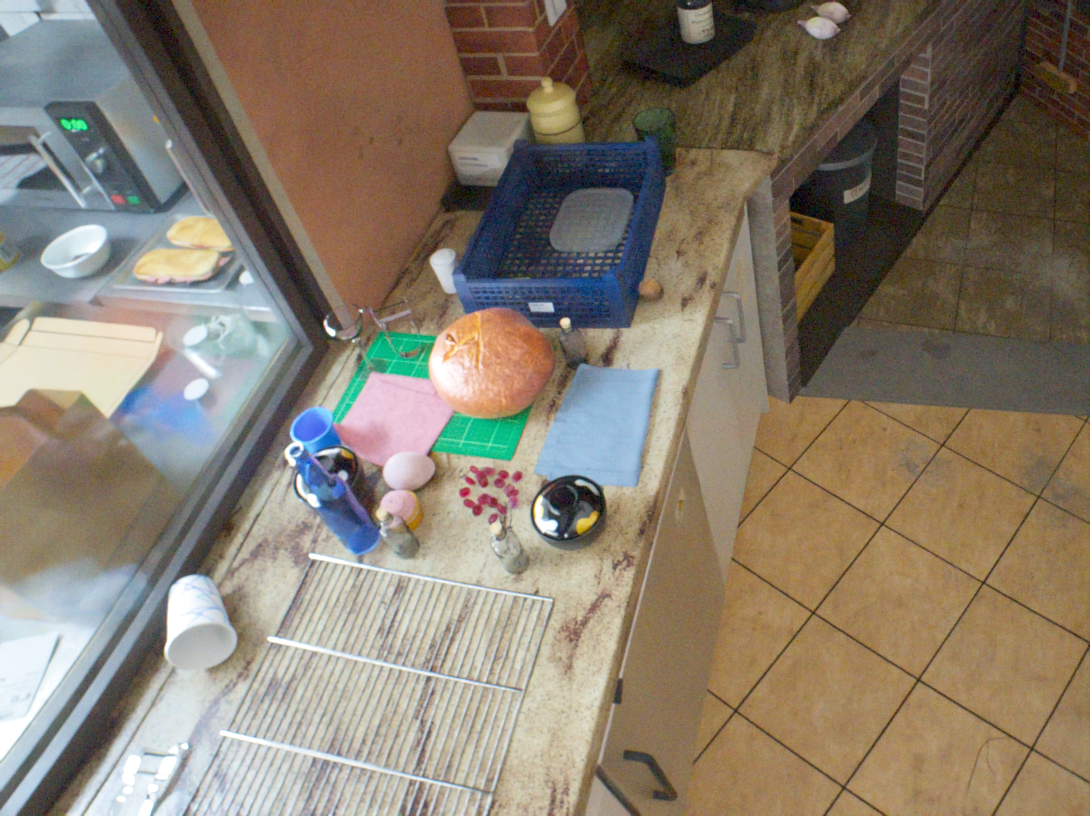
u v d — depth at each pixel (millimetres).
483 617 1144
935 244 3032
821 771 1831
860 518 2288
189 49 1075
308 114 1313
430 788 977
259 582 1160
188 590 1074
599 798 1154
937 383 2603
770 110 2004
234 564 1178
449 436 1354
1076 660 2009
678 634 1576
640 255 1599
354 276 1484
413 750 1008
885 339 2725
